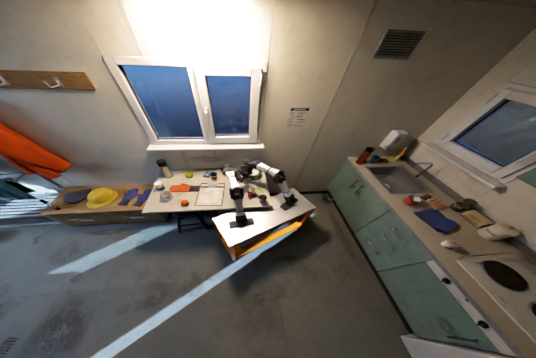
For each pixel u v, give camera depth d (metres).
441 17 0.982
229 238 1.353
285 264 1.787
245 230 1.411
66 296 1.509
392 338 1.388
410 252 1.294
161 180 1.721
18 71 1.012
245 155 1.774
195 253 1.834
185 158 1.733
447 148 1.528
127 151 1.596
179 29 0.928
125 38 0.939
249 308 1.497
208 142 1.582
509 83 1.168
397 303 1.427
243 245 1.693
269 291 1.599
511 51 1.157
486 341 0.911
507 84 1.176
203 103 1.252
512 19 1.018
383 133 1.686
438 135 1.597
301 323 1.436
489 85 1.264
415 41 1.059
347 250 1.927
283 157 1.850
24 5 0.811
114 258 1.763
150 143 1.543
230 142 1.605
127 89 1.148
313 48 1.052
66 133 1.387
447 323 1.082
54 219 1.857
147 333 1.352
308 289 1.624
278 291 1.602
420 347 1.213
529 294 0.956
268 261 1.803
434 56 1.149
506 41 1.112
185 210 1.461
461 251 1.142
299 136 1.625
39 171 1.490
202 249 1.869
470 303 0.967
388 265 1.494
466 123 1.377
